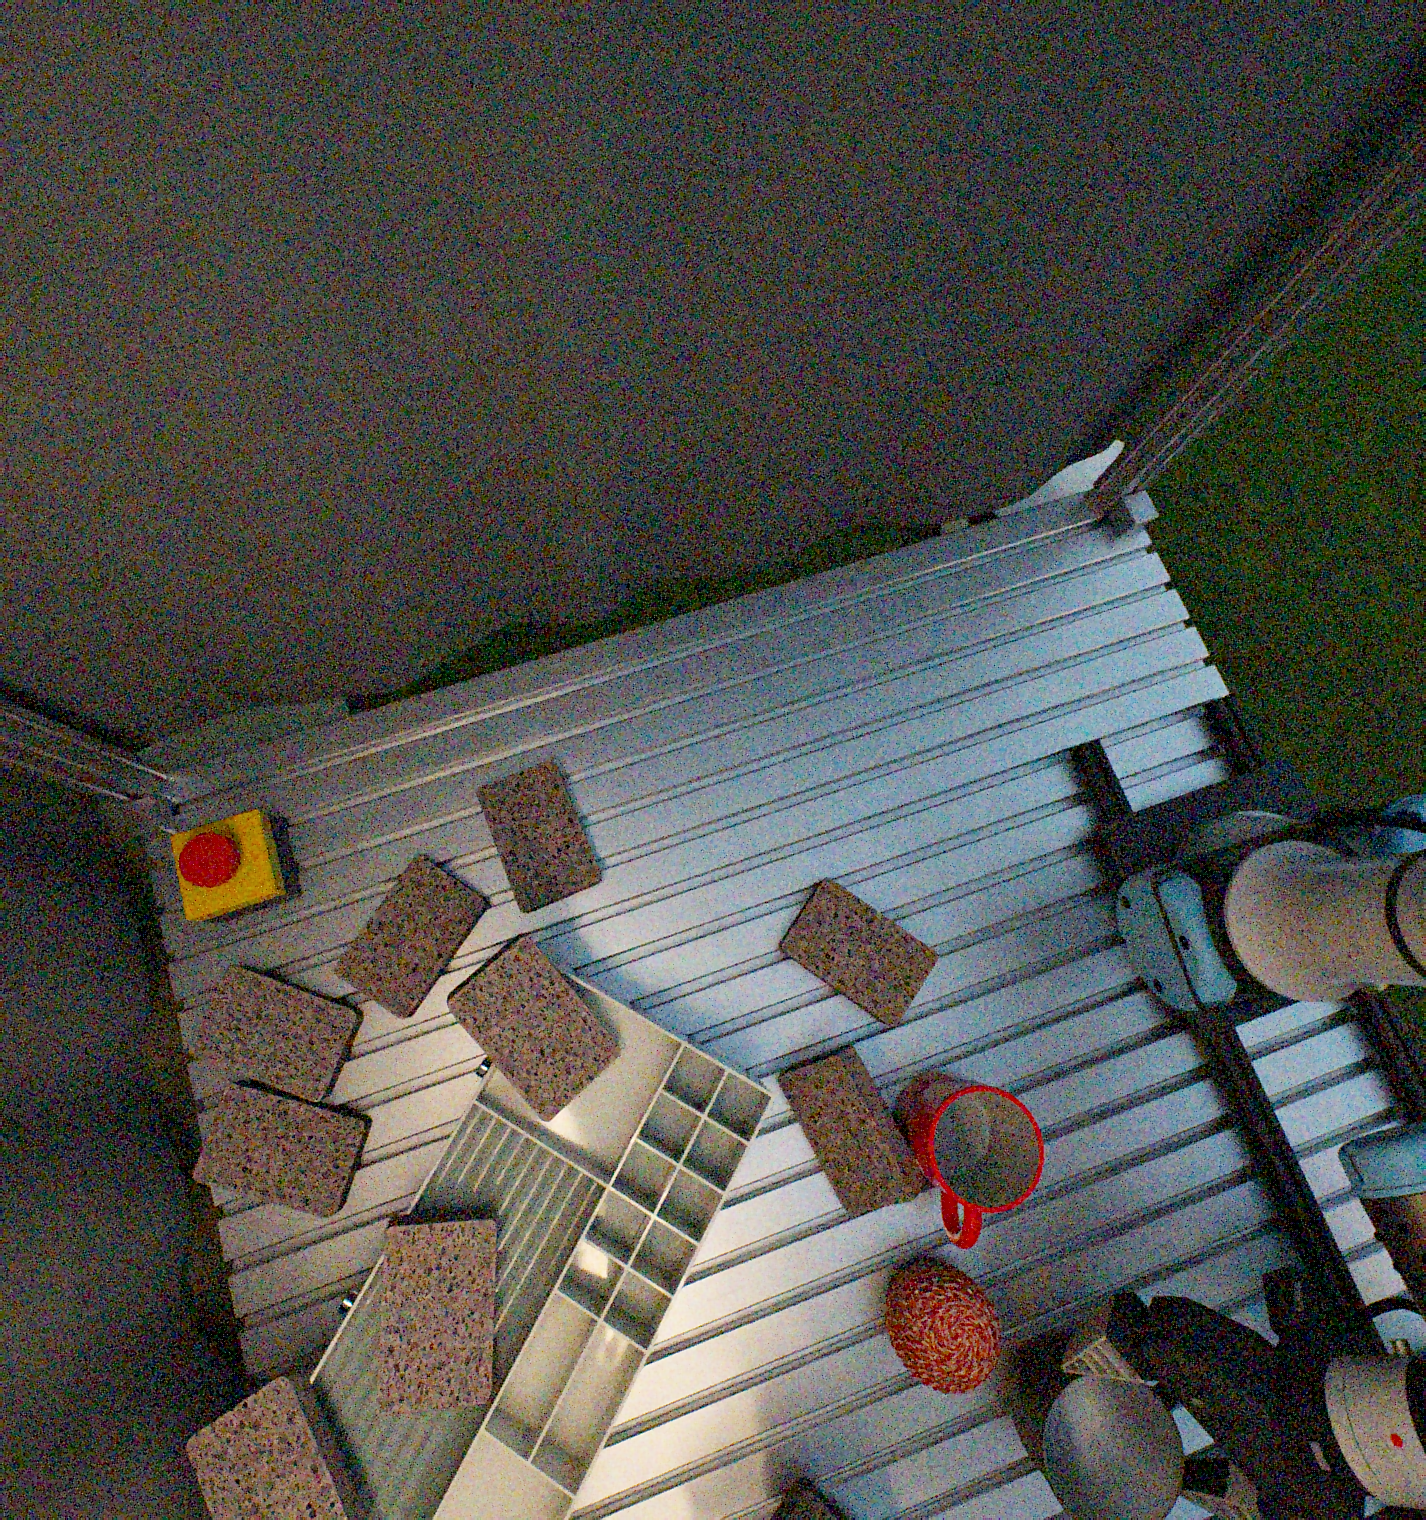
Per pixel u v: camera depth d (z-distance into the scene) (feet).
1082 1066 2.350
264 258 1.150
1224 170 1.622
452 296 1.355
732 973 2.405
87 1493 1.566
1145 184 1.590
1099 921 2.435
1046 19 1.184
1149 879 1.824
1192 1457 2.148
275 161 1.043
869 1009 2.292
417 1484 1.869
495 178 1.158
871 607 2.655
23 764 1.946
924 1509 2.092
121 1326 1.893
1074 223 1.650
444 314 1.387
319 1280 2.148
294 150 1.044
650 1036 2.117
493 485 1.884
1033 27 1.187
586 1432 1.904
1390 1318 2.205
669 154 1.213
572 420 1.667
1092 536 2.741
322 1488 1.737
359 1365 1.921
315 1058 2.216
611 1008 2.131
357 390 1.440
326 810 2.482
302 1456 1.754
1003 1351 2.158
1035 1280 2.201
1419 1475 1.402
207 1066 2.264
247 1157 2.153
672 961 2.370
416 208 1.193
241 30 0.907
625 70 1.063
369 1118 2.231
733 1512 2.054
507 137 1.103
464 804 2.460
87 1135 1.943
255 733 3.864
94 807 2.403
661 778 2.498
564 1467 1.834
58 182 0.984
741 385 1.799
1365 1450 1.460
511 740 2.512
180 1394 1.908
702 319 1.584
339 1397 1.905
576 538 2.105
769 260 1.485
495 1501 1.867
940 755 2.548
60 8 0.833
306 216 1.126
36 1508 1.469
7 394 1.241
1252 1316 2.196
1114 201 1.614
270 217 1.102
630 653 2.591
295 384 1.372
